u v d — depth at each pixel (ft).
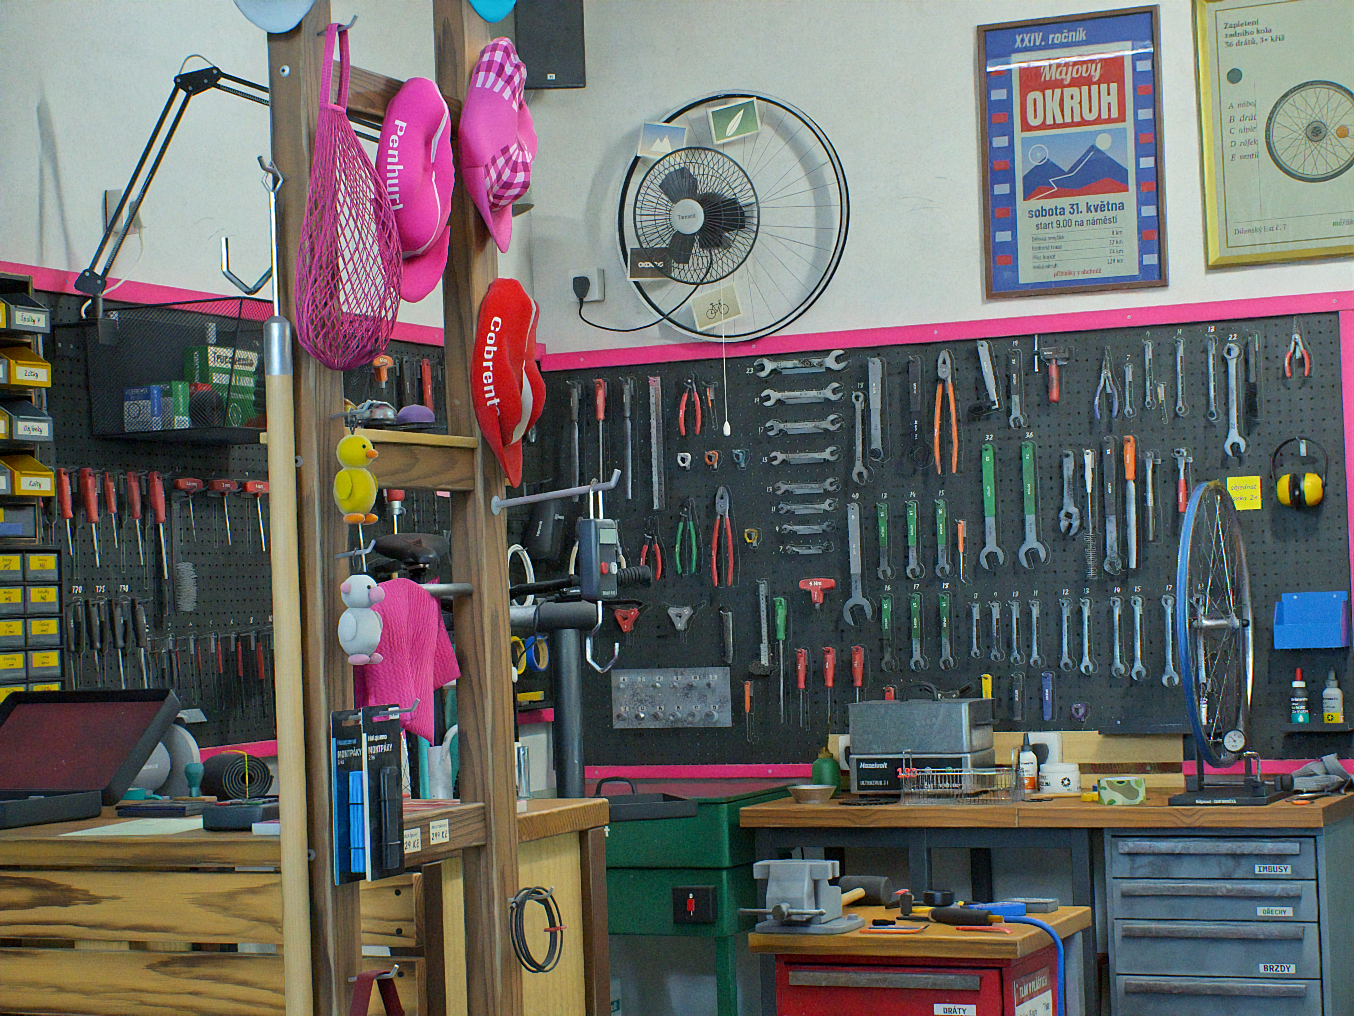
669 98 22.727
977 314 21.591
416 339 21.148
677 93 22.697
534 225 23.236
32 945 11.153
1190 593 20.784
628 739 22.728
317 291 9.067
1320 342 20.417
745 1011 22.338
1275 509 20.525
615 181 22.924
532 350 10.172
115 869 10.665
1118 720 20.997
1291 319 20.493
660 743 22.607
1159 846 19.141
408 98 9.580
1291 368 20.489
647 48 22.817
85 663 17.200
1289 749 20.459
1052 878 21.279
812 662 22.056
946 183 21.712
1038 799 20.087
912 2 21.850
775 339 22.177
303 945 8.890
